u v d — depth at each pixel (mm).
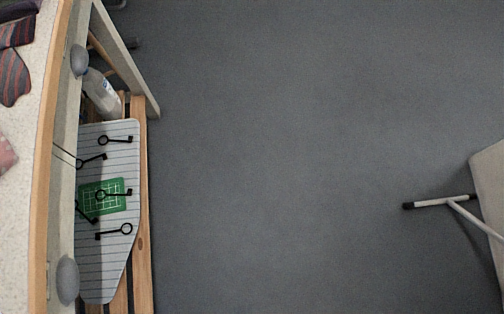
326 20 1630
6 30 528
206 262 1288
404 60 1573
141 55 1552
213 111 1471
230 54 1558
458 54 1599
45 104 496
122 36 1585
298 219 1342
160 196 1358
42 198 467
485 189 1334
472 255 1310
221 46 1570
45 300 439
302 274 1282
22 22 534
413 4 1688
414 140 1450
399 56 1579
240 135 1440
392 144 1442
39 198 459
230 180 1383
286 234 1324
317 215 1348
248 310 1241
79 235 1012
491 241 1319
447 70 1566
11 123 485
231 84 1511
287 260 1295
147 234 1102
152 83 1507
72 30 652
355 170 1405
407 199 1373
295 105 1486
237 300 1251
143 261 1078
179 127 1446
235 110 1474
